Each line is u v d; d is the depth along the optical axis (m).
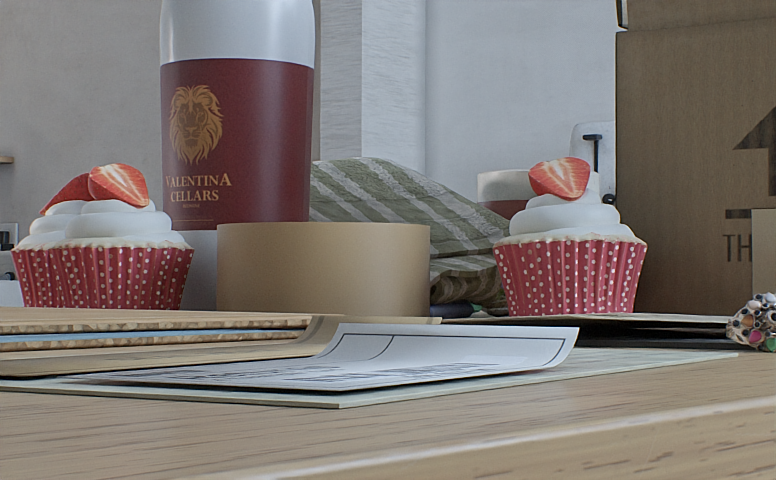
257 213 0.768
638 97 0.717
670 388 0.303
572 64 3.289
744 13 0.687
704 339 0.506
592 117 3.256
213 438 0.204
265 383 0.278
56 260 0.723
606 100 3.235
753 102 0.684
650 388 0.303
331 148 3.394
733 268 0.688
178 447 0.193
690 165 0.700
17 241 4.422
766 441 0.281
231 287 0.683
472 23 3.453
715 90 0.694
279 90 0.773
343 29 3.380
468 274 0.845
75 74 4.285
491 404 0.262
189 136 0.771
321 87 3.416
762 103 0.681
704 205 0.696
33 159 4.389
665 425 0.249
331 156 3.393
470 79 3.453
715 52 0.695
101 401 0.266
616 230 0.669
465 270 0.844
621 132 0.721
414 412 0.246
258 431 0.214
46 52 4.364
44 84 4.367
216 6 0.766
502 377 0.318
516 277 0.675
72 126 4.288
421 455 0.196
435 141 3.509
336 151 3.385
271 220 0.771
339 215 0.872
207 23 0.766
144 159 4.105
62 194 0.812
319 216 0.859
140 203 0.724
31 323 0.469
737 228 0.687
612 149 2.838
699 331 0.589
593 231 0.662
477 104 3.440
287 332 0.553
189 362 0.349
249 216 0.766
